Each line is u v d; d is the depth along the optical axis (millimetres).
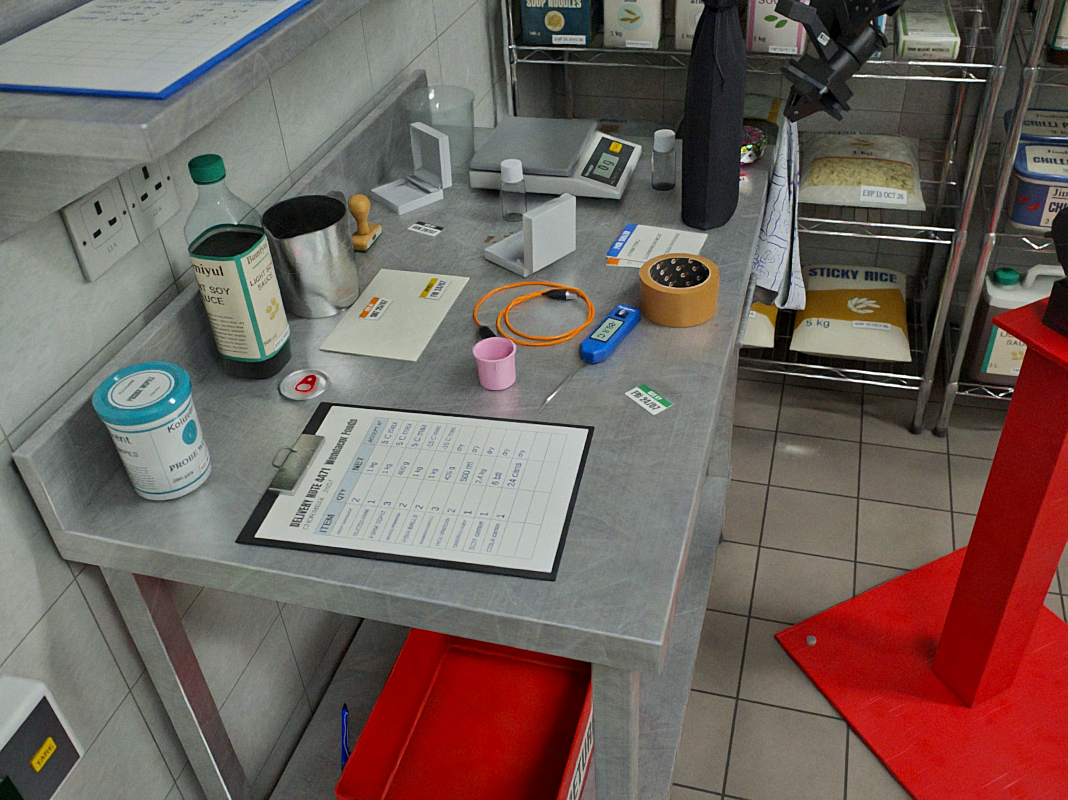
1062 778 1685
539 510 988
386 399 1154
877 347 2355
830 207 2688
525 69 2433
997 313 2203
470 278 1362
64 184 856
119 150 733
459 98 2029
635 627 872
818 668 1887
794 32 1961
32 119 738
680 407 1114
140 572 1011
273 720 1585
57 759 949
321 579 937
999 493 1565
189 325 1168
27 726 905
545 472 1033
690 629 1742
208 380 1203
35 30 897
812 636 1935
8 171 864
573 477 1024
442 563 940
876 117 2512
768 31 1976
